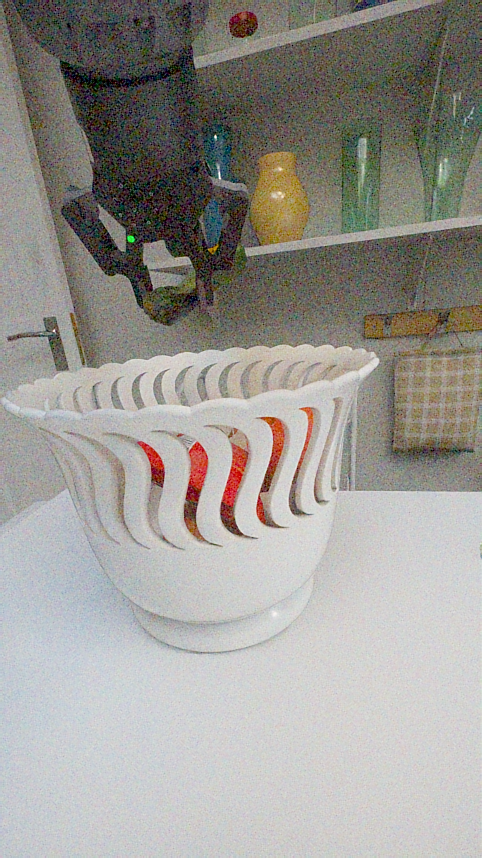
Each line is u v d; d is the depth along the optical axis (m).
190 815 0.253
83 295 1.263
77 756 0.295
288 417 0.251
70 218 0.283
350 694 0.320
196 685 0.341
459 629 0.371
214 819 0.250
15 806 0.268
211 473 0.260
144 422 0.226
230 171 0.953
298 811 0.250
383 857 0.226
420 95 0.889
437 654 0.347
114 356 1.320
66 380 0.419
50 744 0.305
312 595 0.432
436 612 0.393
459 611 0.391
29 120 0.994
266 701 0.321
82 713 0.327
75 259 1.223
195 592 0.311
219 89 0.858
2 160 1.003
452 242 0.980
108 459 0.267
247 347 1.203
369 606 0.409
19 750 0.303
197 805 0.258
